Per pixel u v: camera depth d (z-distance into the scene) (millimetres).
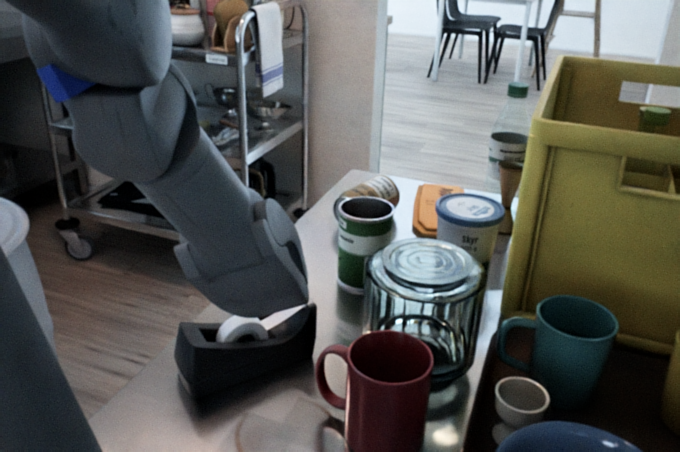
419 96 5078
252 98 2462
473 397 688
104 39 342
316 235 1016
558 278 763
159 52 381
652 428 647
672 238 695
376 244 841
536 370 669
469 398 686
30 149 3161
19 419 284
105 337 2153
